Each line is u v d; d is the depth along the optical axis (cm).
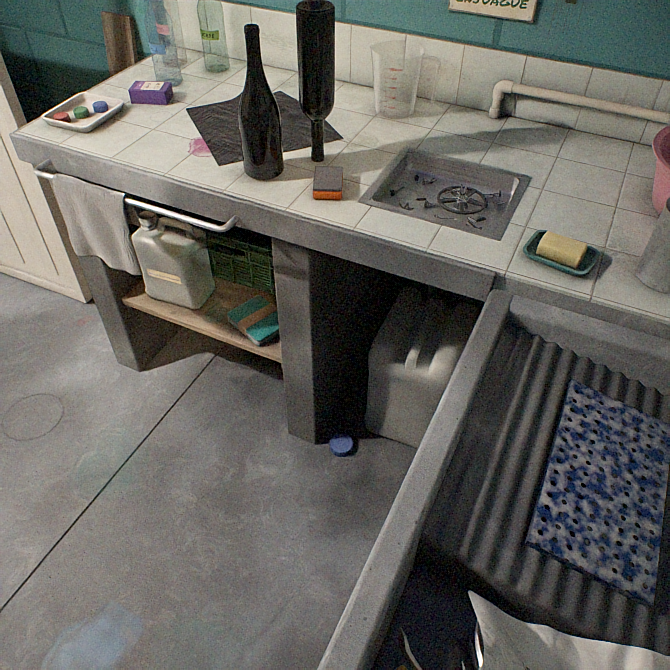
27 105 230.2
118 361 204.2
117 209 132.9
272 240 133.6
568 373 98.9
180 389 198.2
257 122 119.7
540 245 109.6
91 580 154.2
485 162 135.8
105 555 158.8
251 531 163.9
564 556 76.8
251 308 173.7
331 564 157.7
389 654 74.8
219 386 199.3
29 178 189.2
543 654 71.1
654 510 83.3
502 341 101.2
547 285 106.4
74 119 148.0
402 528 74.3
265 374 203.1
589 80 138.3
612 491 84.2
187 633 145.5
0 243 224.9
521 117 150.6
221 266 192.2
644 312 101.7
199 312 177.3
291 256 134.2
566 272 108.2
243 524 165.3
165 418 190.0
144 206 129.7
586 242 115.3
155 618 147.8
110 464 178.2
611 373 101.1
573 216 121.3
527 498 82.6
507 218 120.3
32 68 216.2
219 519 166.3
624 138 143.1
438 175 139.1
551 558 78.1
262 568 156.8
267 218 123.8
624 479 85.8
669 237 99.3
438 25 146.1
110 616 148.1
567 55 138.0
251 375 202.7
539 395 94.6
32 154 144.2
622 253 113.0
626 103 138.0
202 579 154.7
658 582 78.5
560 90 142.5
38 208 199.7
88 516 166.5
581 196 126.4
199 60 174.7
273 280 180.1
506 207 123.0
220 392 197.5
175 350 210.4
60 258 214.2
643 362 97.5
